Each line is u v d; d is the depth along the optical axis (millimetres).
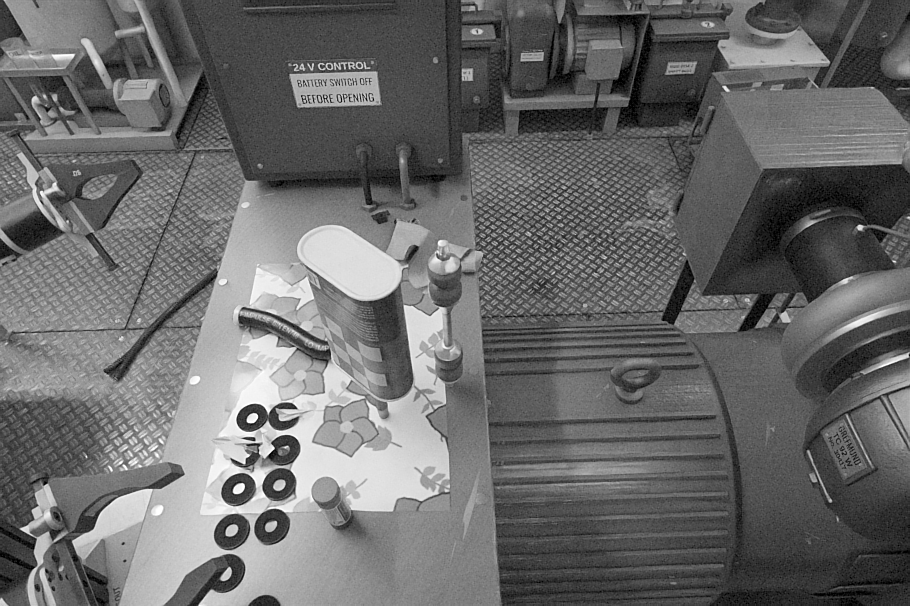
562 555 892
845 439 698
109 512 1028
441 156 911
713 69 2426
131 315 1905
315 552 609
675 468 895
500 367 986
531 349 1022
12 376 1766
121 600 583
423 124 865
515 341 1049
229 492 646
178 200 2254
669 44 2175
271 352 766
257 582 591
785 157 891
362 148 881
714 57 2413
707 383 954
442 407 711
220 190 2287
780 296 1910
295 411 698
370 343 518
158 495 649
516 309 1894
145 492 1050
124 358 1778
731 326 1838
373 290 475
